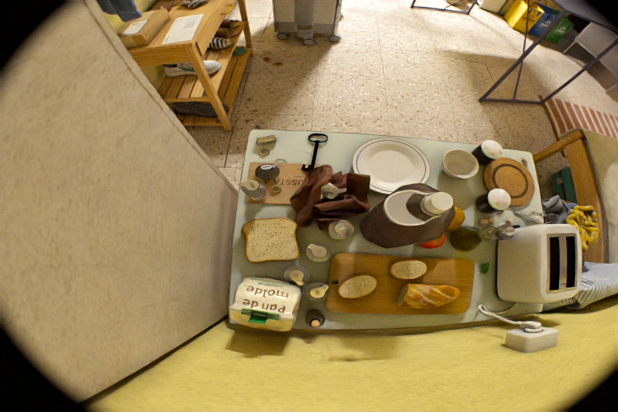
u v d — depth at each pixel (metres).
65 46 0.147
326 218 0.699
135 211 0.325
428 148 0.803
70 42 0.150
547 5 1.876
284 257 0.656
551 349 0.377
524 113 1.786
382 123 1.661
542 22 1.936
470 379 0.316
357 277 0.661
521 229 0.645
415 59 1.855
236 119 1.617
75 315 0.192
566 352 0.340
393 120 1.673
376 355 0.480
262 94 1.678
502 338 0.519
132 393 0.216
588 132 1.124
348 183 0.708
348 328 0.650
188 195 0.501
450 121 1.702
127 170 0.300
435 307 0.660
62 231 0.193
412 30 1.973
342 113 1.665
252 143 0.776
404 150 0.782
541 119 1.788
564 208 0.961
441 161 0.763
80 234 0.219
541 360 0.335
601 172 1.072
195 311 0.522
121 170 0.287
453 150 0.753
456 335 0.599
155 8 0.872
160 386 0.257
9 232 0.131
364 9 2.034
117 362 0.234
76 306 0.197
